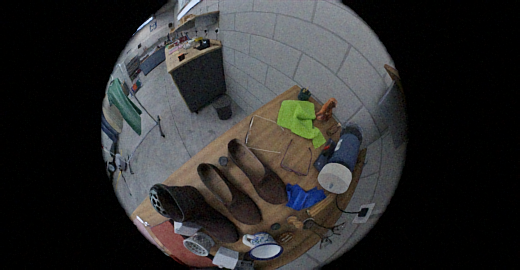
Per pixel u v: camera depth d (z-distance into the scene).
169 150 1.206
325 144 0.449
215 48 0.908
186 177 0.337
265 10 0.331
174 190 0.184
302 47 0.424
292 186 0.357
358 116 0.381
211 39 0.937
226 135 0.437
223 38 0.821
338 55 0.293
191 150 1.258
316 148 0.437
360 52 0.164
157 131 1.310
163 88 1.814
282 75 0.690
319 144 0.442
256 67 0.829
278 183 0.327
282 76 0.697
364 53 0.145
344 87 0.381
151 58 1.994
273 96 0.917
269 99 0.987
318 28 0.255
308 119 0.497
